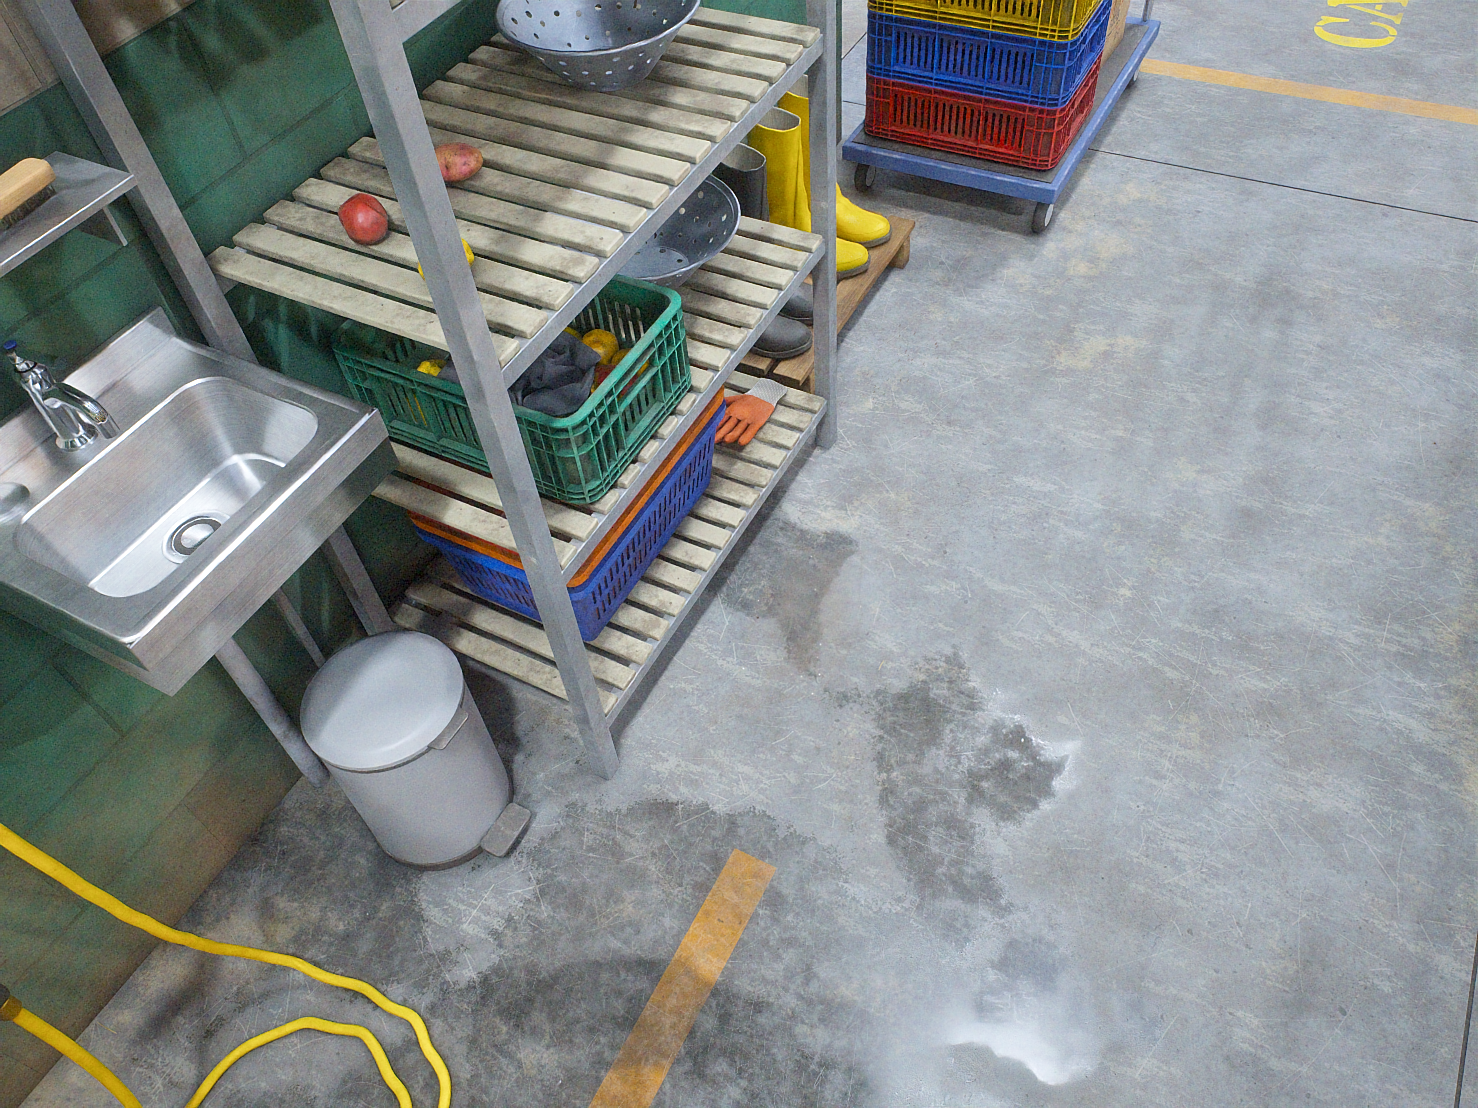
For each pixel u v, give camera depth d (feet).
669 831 6.413
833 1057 5.577
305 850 6.516
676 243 6.837
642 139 5.321
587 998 5.851
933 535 7.658
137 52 4.474
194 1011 5.974
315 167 5.418
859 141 9.844
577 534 5.444
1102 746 6.548
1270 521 7.513
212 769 6.142
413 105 3.515
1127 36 10.621
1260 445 7.954
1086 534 7.562
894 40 9.146
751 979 5.848
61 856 5.443
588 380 5.788
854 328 9.108
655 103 5.592
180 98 4.695
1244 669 6.805
